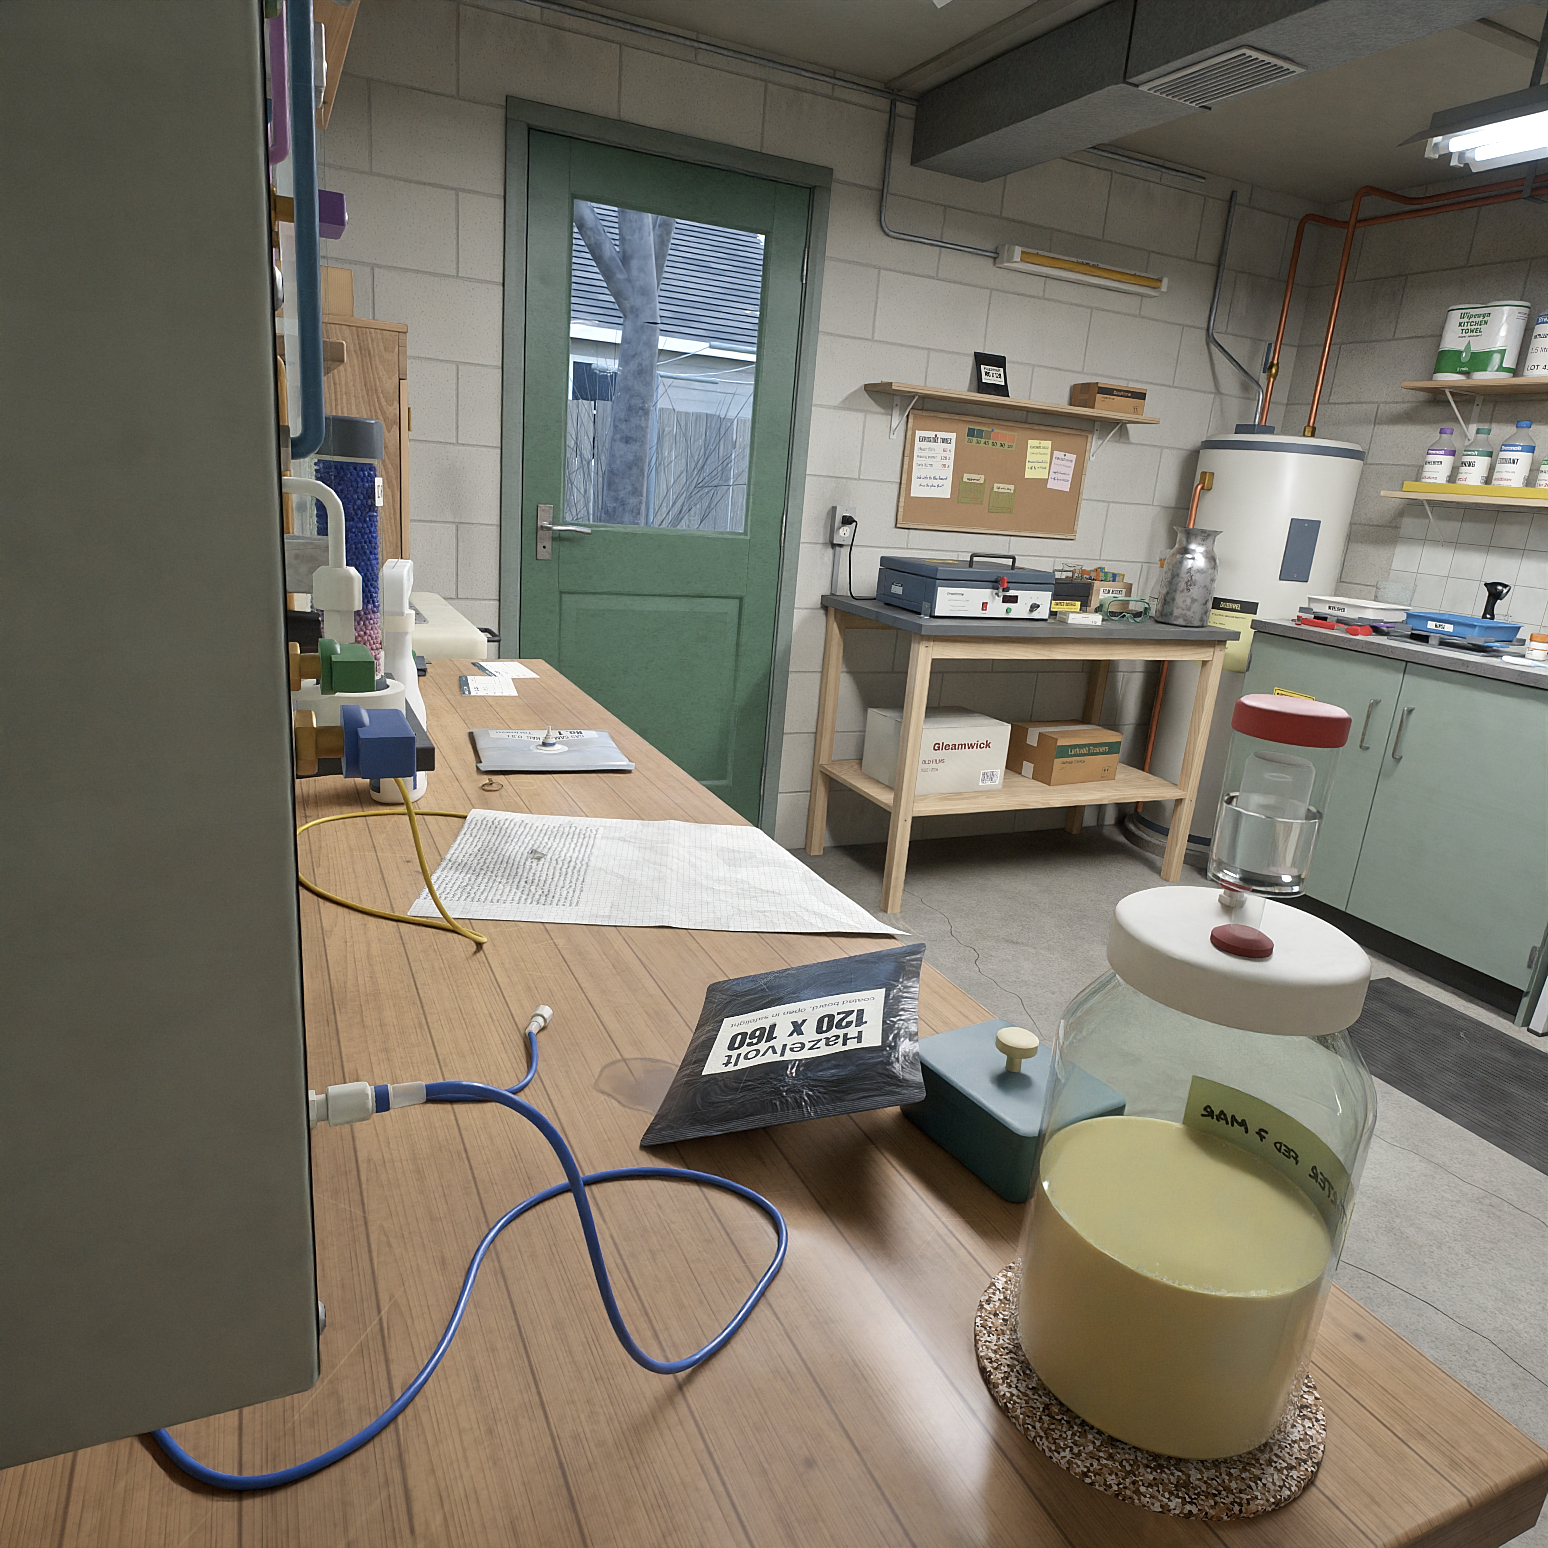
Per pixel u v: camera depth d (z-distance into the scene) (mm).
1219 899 405
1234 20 2100
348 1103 298
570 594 3097
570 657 3145
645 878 903
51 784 201
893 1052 568
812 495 3312
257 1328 251
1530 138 2246
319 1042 619
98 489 191
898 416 3358
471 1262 457
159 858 213
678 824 1042
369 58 2517
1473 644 3150
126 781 206
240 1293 246
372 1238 470
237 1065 231
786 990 675
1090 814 4192
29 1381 232
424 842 943
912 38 2717
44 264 179
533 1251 471
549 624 3084
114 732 203
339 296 2281
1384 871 3097
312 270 282
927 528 3500
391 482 2365
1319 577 3586
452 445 2836
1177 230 3595
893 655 3602
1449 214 3435
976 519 3574
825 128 3009
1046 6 2444
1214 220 3646
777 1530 356
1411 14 1938
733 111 2893
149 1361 242
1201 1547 362
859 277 3175
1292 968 351
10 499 186
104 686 200
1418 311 3542
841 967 693
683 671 3305
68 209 178
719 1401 403
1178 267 3639
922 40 2724
